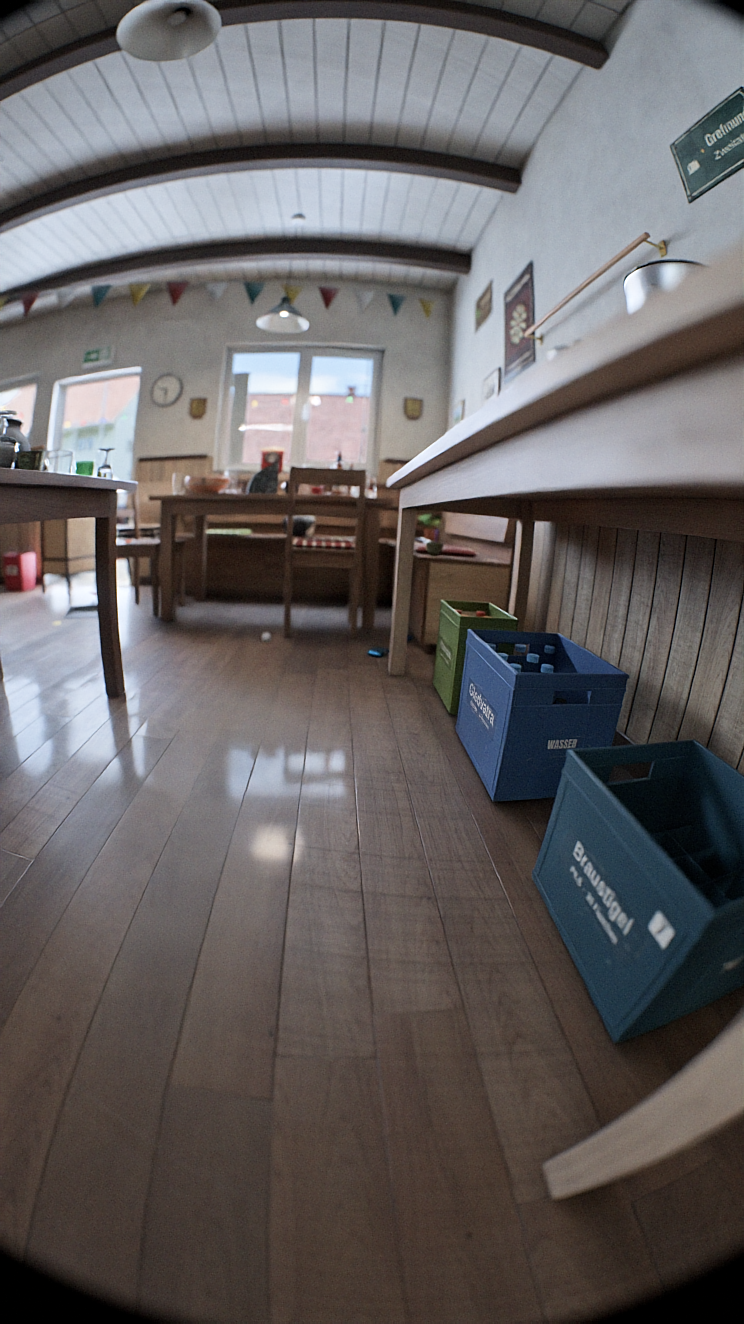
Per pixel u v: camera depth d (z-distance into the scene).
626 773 1.163
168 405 3.418
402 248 2.613
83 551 3.333
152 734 1.241
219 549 3.376
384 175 1.754
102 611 1.390
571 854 0.636
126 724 1.278
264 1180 0.213
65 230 1.775
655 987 0.357
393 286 3.297
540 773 1.021
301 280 3.222
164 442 3.518
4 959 0.411
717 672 0.845
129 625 2.439
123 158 1.240
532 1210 0.162
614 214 0.937
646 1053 0.357
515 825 0.950
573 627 1.584
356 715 1.511
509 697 0.982
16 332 2.978
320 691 1.697
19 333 2.989
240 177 1.695
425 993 0.525
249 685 1.701
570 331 1.442
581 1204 0.152
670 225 0.710
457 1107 0.331
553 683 0.963
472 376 2.853
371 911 0.695
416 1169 0.243
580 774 0.649
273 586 3.485
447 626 1.629
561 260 1.386
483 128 1.222
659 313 0.192
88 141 0.978
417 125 1.263
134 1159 0.194
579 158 0.983
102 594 1.375
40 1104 0.212
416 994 0.523
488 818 0.979
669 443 0.269
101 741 1.152
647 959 0.391
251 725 1.376
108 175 1.322
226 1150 0.245
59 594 3.282
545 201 1.373
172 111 0.963
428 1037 0.446
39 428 3.322
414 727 1.445
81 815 0.823
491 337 2.396
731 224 0.503
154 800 0.935
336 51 0.706
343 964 0.576
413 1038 0.444
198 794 0.988
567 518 1.481
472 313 2.757
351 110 1.155
